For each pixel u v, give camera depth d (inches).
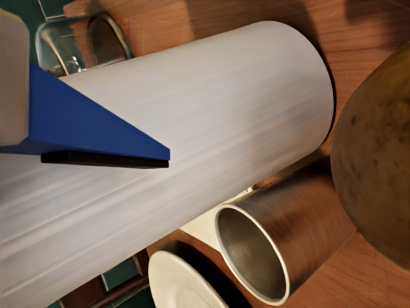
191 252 14.97
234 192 6.07
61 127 2.58
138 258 34.66
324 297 9.08
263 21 7.03
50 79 2.53
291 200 6.63
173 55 5.69
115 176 4.48
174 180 4.94
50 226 4.13
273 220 6.24
